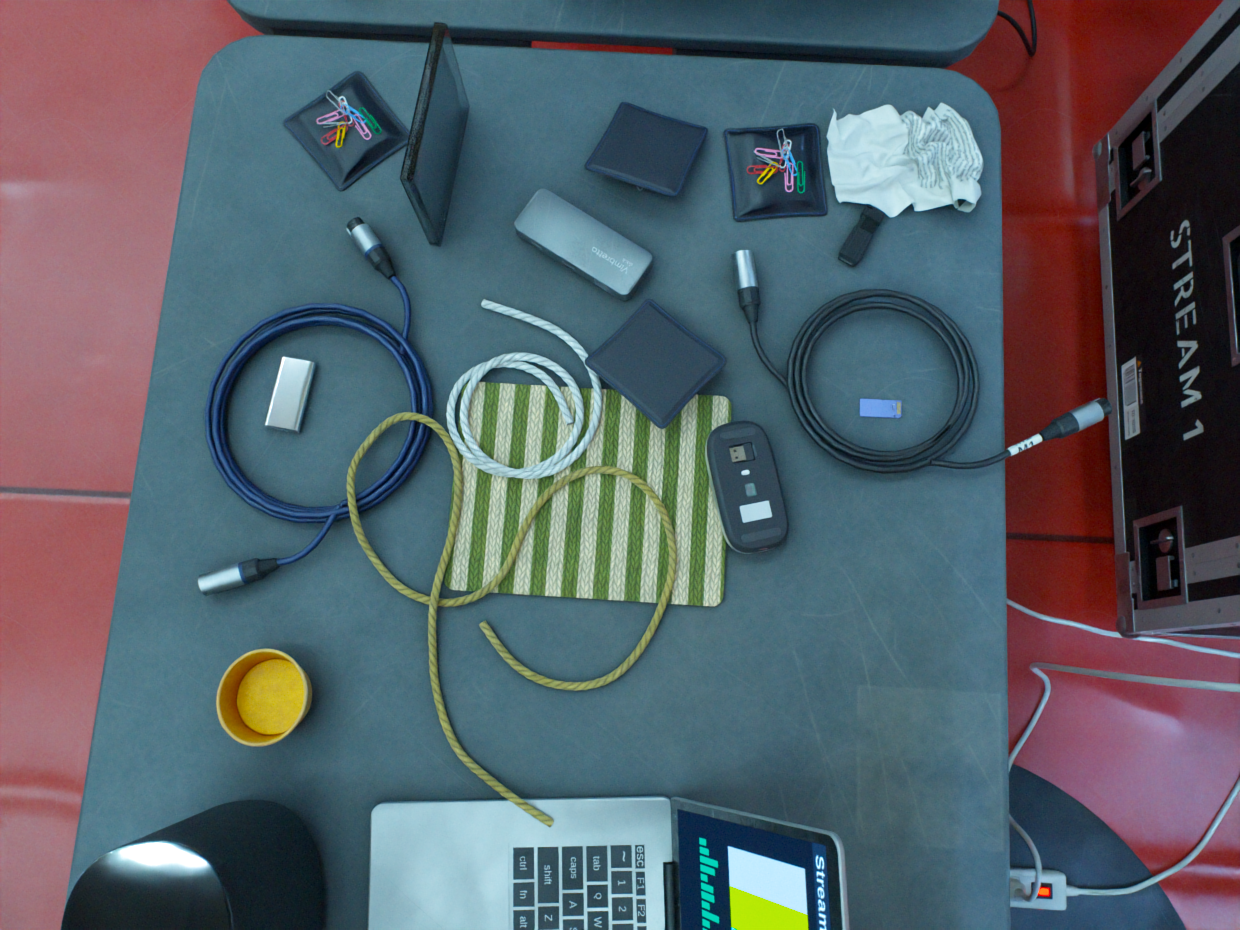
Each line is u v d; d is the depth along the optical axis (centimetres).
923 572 86.1
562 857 80.9
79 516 163.1
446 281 91.9
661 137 92.5
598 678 84.3
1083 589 158.6
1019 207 171.5
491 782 82.2
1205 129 126.7
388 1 97.7
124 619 86.2
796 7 97.0
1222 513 119.3
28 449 165.5
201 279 92.3
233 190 94.0
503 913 80.2
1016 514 161.1
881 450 88.3
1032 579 159.1
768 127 94.3
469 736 83.9
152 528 87.8
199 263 92.6
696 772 83.1
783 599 85.8
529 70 96.0
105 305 170.3
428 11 97.4
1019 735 154.4
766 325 90.7
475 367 89.6
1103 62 176.7
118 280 171.1
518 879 80.7
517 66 96.1
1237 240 119.4
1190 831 151.3
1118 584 143.5
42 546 162.2
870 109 94.8
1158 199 137.6
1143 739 154.0
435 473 88.4
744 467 85.4
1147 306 139.3
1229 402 118.9
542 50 96.5
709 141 94.3
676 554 85.9
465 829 81.5
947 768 82.9
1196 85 129.0
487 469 87.3
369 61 96.5
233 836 70.6
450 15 97.3
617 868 80.9
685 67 95.9
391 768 83.5
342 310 90.1
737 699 84.2
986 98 94.8
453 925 80.0
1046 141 173.9
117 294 170.6
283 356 90.7
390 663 85.2
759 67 95.8
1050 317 167.6
